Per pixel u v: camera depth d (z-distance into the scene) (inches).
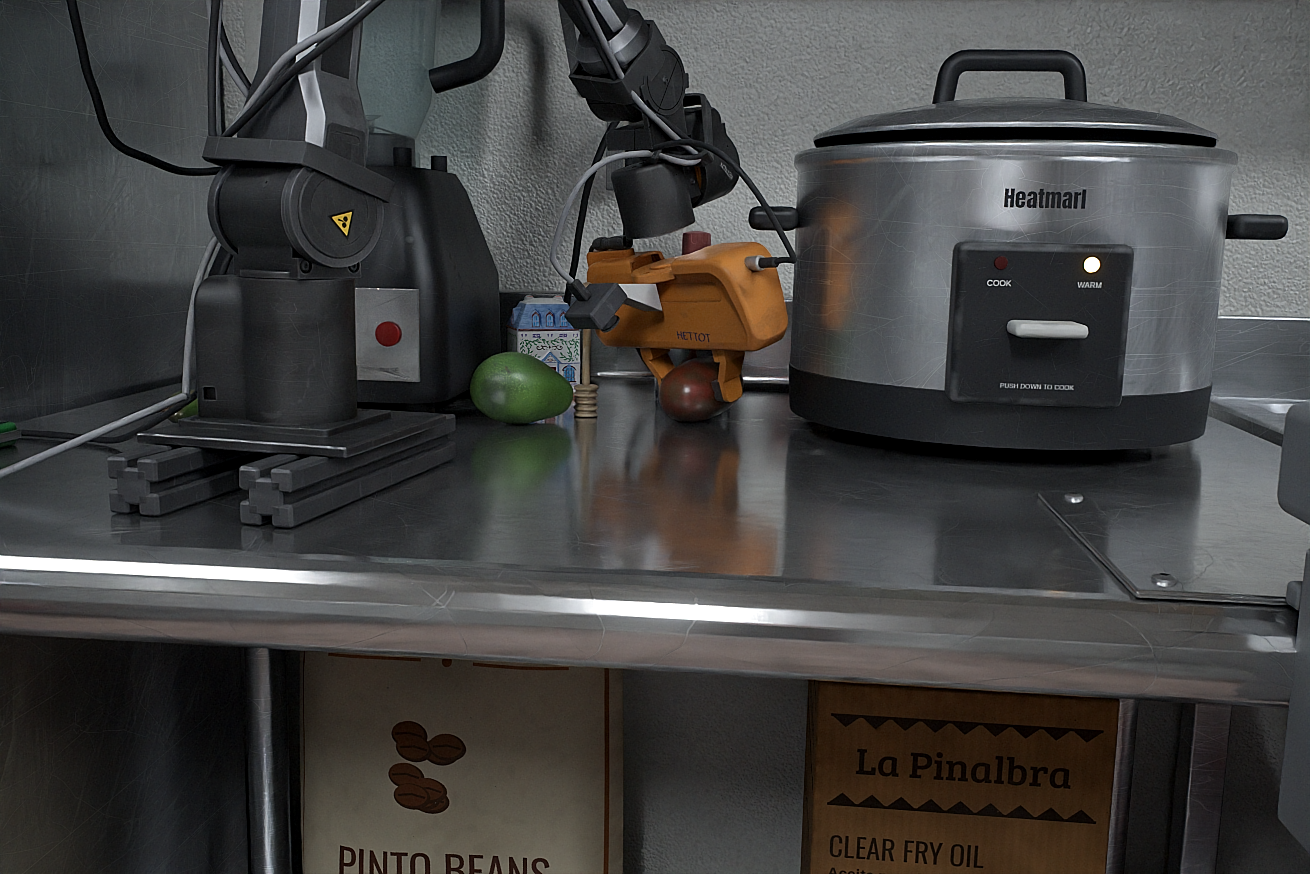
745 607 20.69
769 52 46.69
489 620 21.07
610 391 45.34
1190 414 33.05
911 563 22.33
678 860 52.53
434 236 38.20
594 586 21.11
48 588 21.91
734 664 20.80
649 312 37.77
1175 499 27.64
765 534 24.25
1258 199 45.66
